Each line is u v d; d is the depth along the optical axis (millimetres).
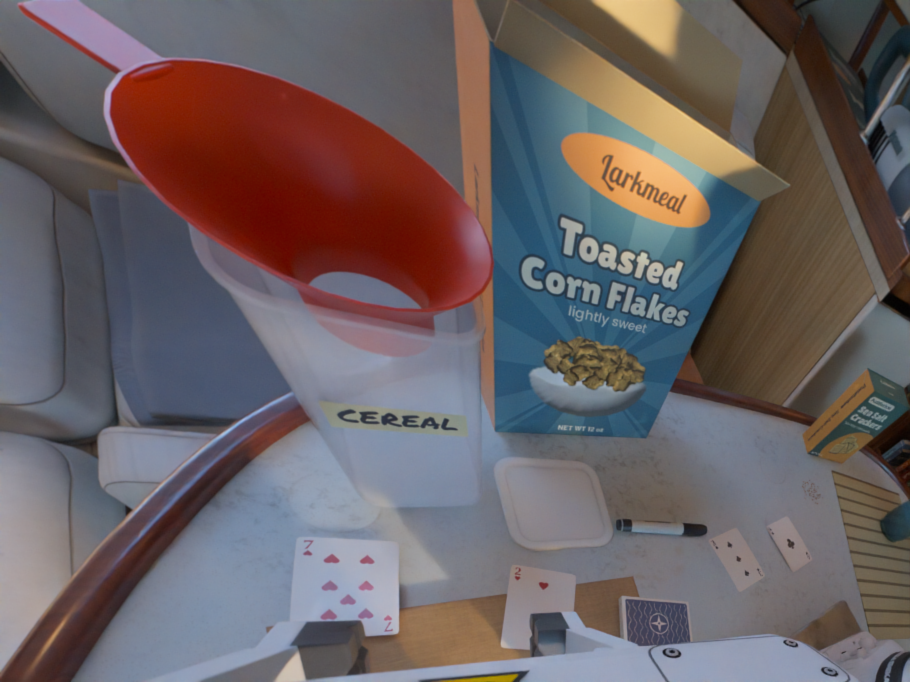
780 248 773
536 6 211
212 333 489
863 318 656
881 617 700
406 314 189
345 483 324
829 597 638
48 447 422
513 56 186
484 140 216
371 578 312
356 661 97
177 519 262
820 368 744
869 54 1668
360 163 205
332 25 457
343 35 465
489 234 252
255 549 284
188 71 163
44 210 470
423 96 523
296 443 314
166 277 480
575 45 178
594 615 407
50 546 403
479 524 373
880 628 689
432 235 223
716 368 1006
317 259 216
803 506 668
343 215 212
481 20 181
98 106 454
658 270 311
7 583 377
